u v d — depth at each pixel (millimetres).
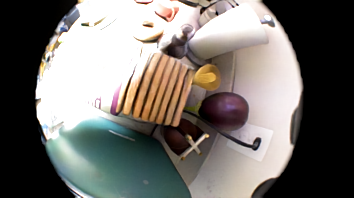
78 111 133
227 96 130
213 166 164
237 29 84
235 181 84
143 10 166
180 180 90
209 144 194
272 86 85
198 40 186
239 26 75
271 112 82
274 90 79
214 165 164
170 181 79
